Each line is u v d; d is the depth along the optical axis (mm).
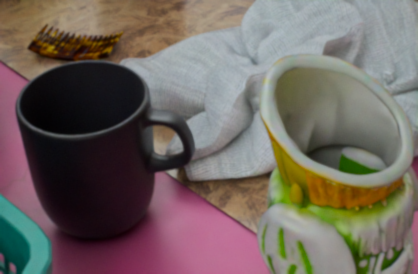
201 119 777
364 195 526
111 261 697
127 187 674
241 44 889
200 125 773
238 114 738
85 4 973
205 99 773
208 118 764
